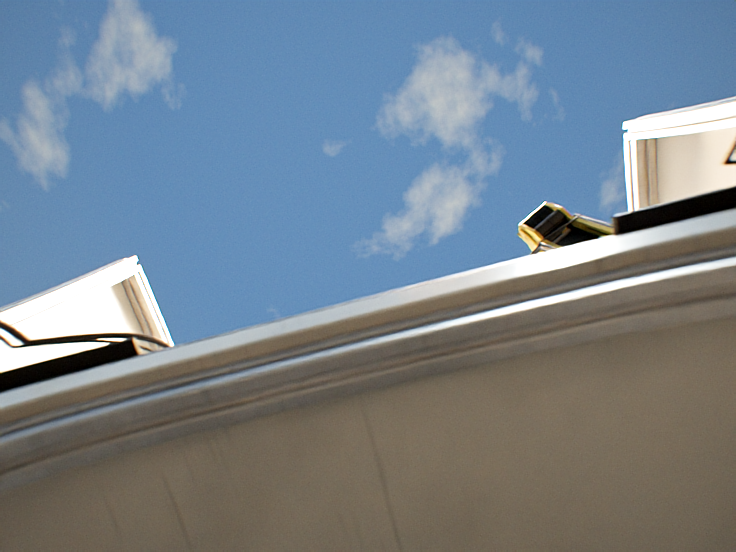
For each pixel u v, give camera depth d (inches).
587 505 13.41
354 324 11.84
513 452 12.96
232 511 13.50
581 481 13.20
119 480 13.15
